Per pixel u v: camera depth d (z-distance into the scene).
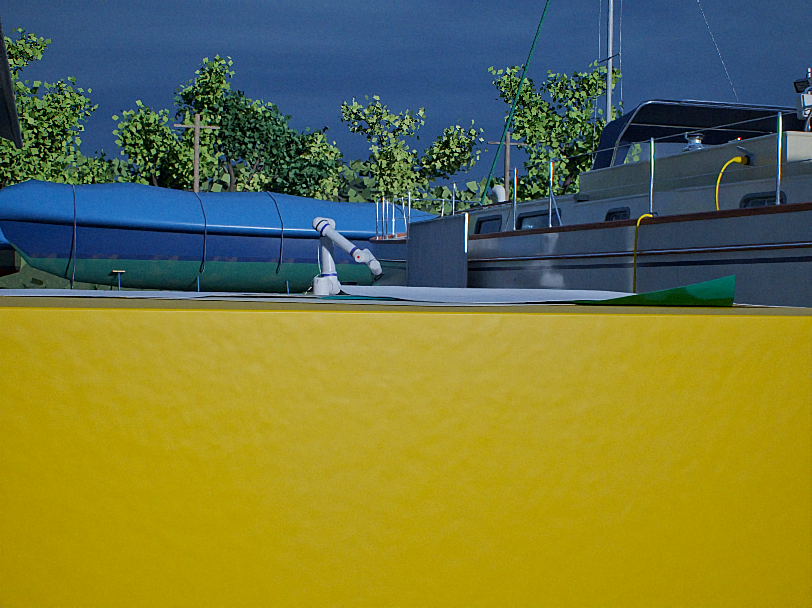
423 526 0.383
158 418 0.359
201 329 0.362
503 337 0.390
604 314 0.401
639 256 8.414
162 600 0.360
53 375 0.350
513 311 0.406
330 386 0.374
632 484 0.405
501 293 0.711
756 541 0.419
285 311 0.369
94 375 0.353
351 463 0.376
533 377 0.394
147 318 0.357
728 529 0.416
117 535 0.356
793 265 7.010
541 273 9.855
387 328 0.379
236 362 0.365
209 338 0.363
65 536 0.352
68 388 0.351
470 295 0.690
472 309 0.431
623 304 0.601
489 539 0.390
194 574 0.363
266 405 0.368
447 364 0.385
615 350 0.402
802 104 9.966
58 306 0.361
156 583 0.359
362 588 0.378
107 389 0.354
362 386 0.377
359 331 0.376
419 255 12.573
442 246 11.839
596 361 0.400
